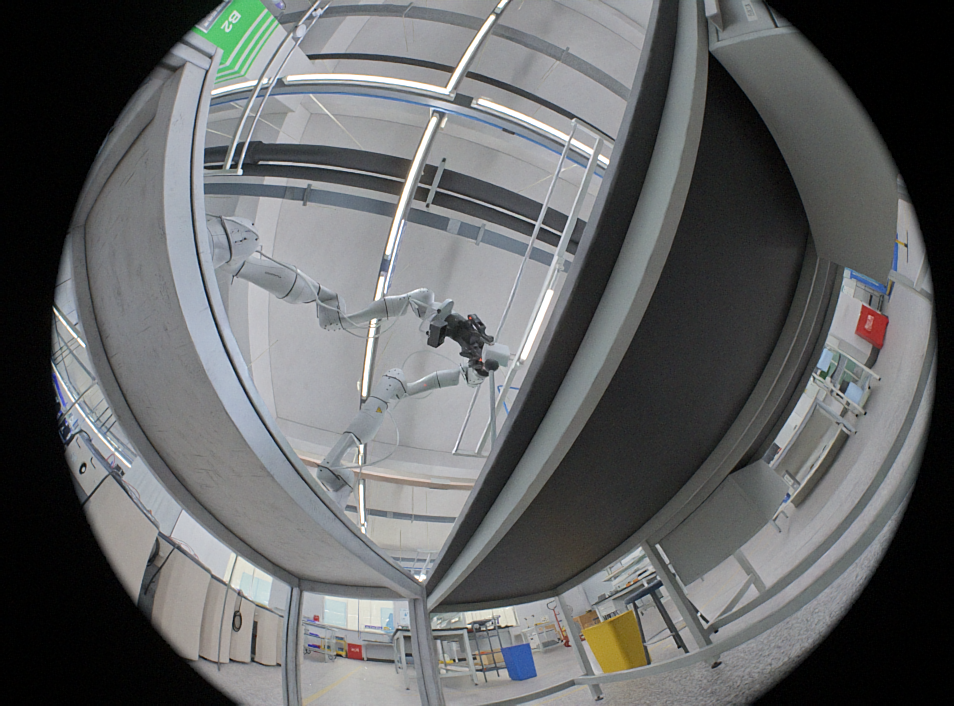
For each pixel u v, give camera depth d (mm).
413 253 3505
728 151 210
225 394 148
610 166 225
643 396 366
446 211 3341
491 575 628
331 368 3961
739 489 542
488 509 414
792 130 103
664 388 372
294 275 503
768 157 216
